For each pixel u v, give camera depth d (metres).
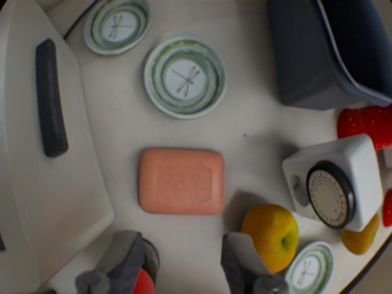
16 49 0.079
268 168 0.254
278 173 0.255
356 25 0.181
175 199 0.210
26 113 0.089
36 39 0.107
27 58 0.093
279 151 0.258
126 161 0.232
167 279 0.226
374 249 0.276
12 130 0.072
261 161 0.253
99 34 0.229
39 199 0.085
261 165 0.253
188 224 0.236
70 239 0.103
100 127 0.230
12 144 0.070
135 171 0.232
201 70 0.243
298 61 0.203
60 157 0.125
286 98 0.242
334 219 0.164
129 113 0.236
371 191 0.137
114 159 0.230
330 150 0.168
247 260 0.069
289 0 0.198
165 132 0.240
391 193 0.274
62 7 0.232
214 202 0.214
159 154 0.213
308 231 0.256
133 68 0.241
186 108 0.234
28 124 0.089
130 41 0.232
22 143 0.080
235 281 0.066
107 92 0.234
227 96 0.254
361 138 0.145
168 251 0.230
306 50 0.183
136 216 0.228
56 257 0.082
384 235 0.283
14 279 0.059
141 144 0.236
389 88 0.149
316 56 0.165
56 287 0.202
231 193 0.245
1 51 0.066
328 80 0.158
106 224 0.181
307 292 0.238
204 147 0.245
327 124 0.273
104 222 0.174
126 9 0.236
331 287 0.256
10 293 0.057
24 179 0.075
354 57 0.196
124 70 0.239
